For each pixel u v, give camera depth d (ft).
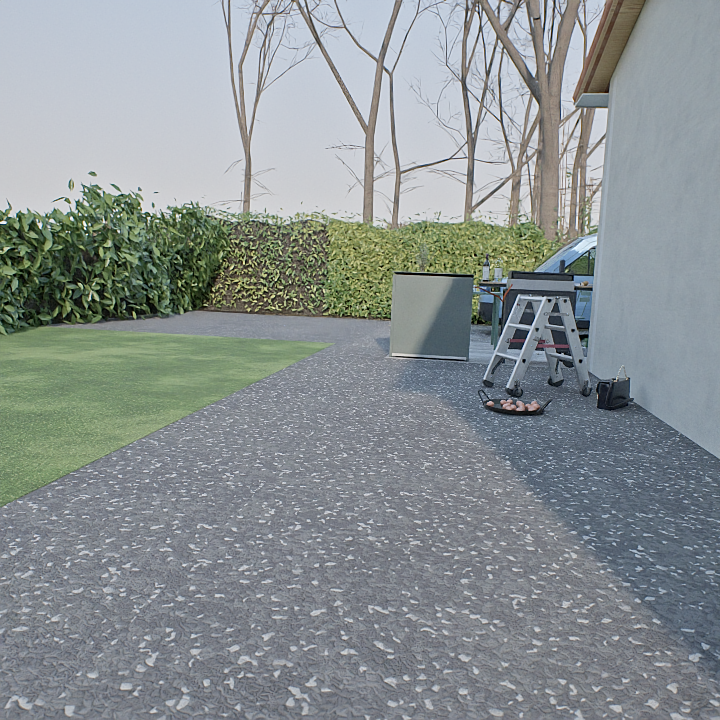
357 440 10.704
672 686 4.354
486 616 5.189
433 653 4.639
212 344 24.155
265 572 5.802
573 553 6.493
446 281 21.801
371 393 15.189
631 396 15.730
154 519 6.930
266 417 12.153
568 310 15.661
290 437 10.718
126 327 29.899
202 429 11.013
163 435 10.499
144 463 8.930
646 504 8.075
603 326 19.150
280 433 10.962
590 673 4.469
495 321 26.154
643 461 10.114
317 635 4.812
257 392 14.705
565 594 5.615
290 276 45.068
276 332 30.528
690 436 11.722
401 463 9.460
